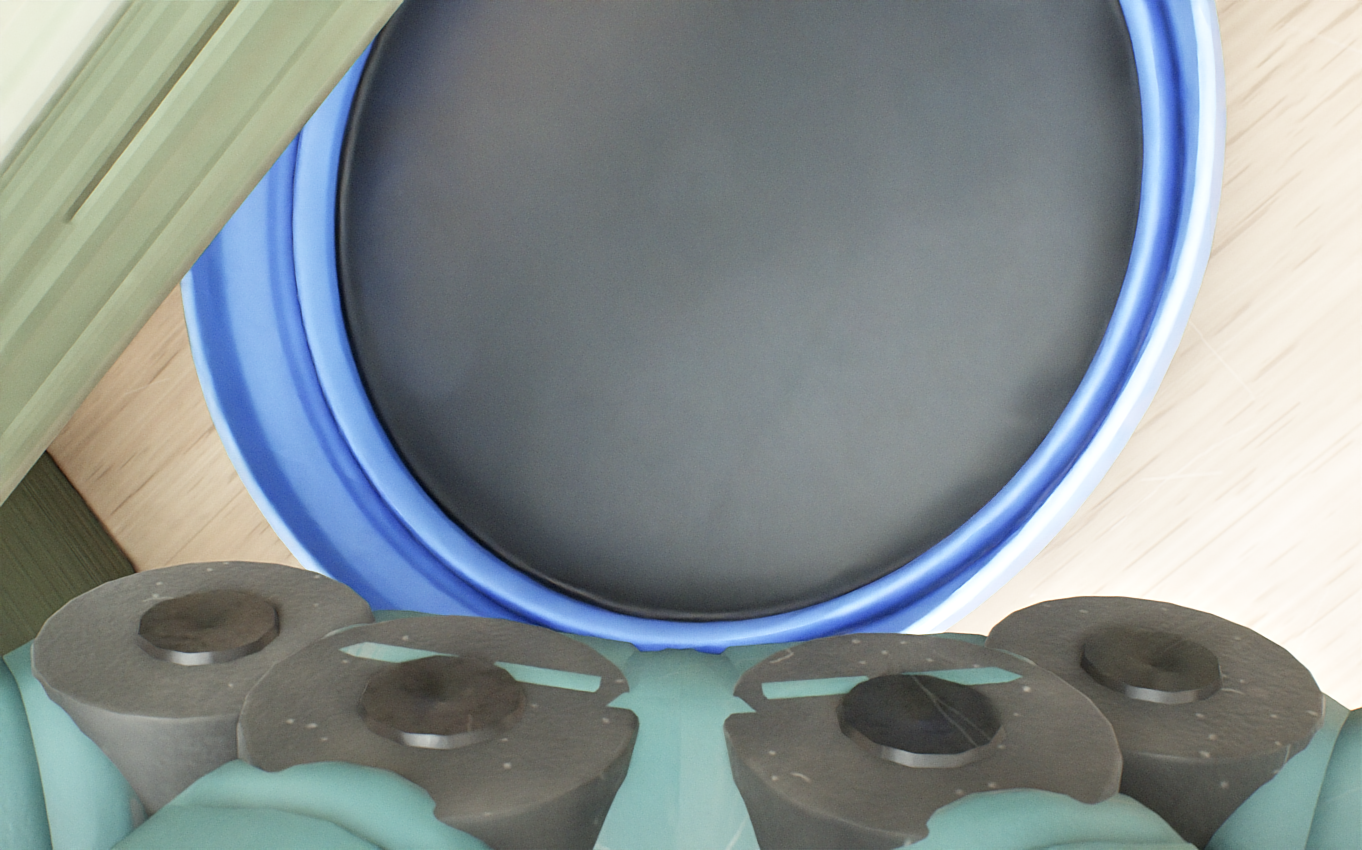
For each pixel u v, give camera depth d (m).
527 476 0.314
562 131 0.315
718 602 0.297
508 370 0.316
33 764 0.077
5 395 0.094
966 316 0.283
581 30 0.315
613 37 0.312
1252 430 0.267
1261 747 0.078
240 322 0.321
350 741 0.074
